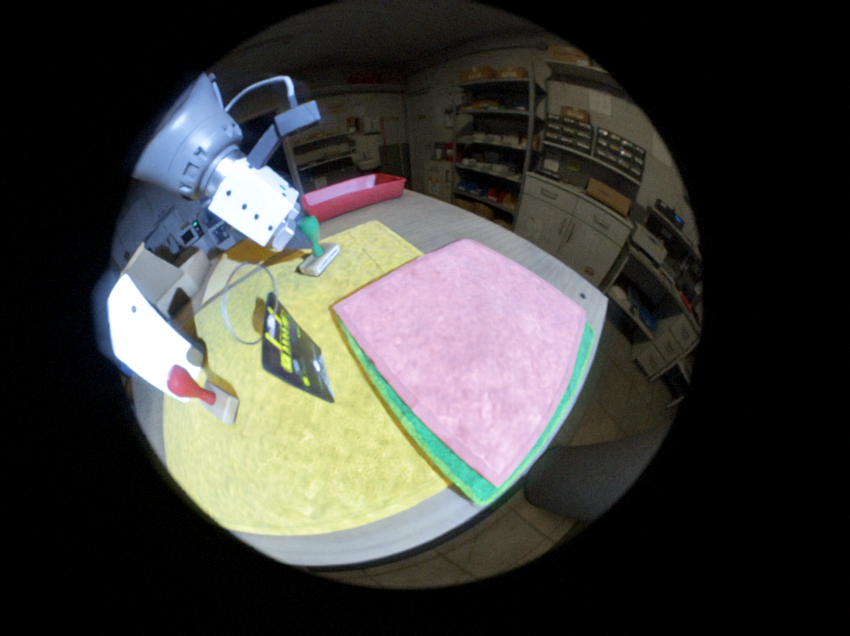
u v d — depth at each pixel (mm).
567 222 980
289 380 71
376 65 1247
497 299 163
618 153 404
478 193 1695
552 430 78
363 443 93
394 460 84
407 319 155
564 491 180
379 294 178
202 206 1128
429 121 1968
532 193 1134
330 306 184
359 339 144
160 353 58
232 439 74
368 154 2398
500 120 1178
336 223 354
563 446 478
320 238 312
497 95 966
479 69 682
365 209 394
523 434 79
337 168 2299
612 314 996
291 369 78
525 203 1245
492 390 105
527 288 174
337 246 244
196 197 79
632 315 630
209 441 60
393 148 2539
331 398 112
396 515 55
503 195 1533
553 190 954
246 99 729
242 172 94
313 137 1628
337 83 1213
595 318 141
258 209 128
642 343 554
